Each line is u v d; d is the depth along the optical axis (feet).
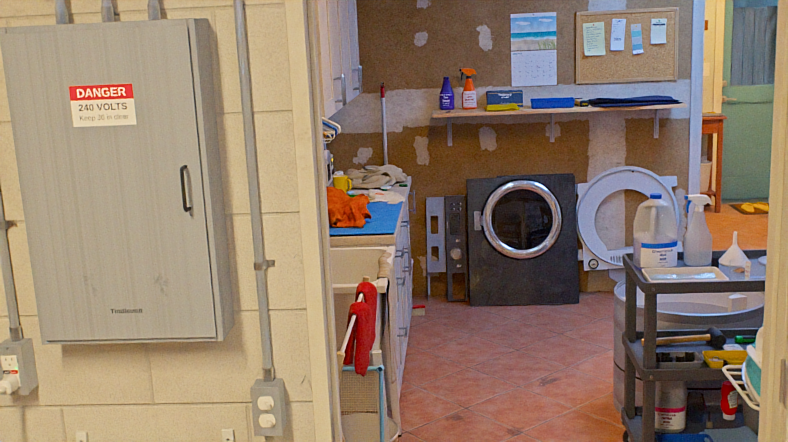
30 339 6.175
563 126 18.643
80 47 5.390
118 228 5.625
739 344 11.673
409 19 18.373
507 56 18.406
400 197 15.188
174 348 6.149
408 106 18.764
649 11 17.977
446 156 18.943
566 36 18.241
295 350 6.094
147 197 5.569
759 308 12.392
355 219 13.062
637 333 12.026
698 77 18.201
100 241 5.652
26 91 5.472
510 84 18.526
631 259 11.810
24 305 6.152
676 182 18.688
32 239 5.679
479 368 15.397
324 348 6.077
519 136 18.749
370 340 9.735
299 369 6.122
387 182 16.284
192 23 5.342
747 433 11.383
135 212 5.595
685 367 10.936
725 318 12.165
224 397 6.205
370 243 12.580
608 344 16.228
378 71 18.646
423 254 19.445
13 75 5.455
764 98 27.099
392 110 18.805
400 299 14.404
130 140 5.496
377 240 12.564
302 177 5.826
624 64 18.255
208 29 5.641
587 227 18.780
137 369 6.202
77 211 5.619
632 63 18.240
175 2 5.633
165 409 6.254
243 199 5.885
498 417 13.472
